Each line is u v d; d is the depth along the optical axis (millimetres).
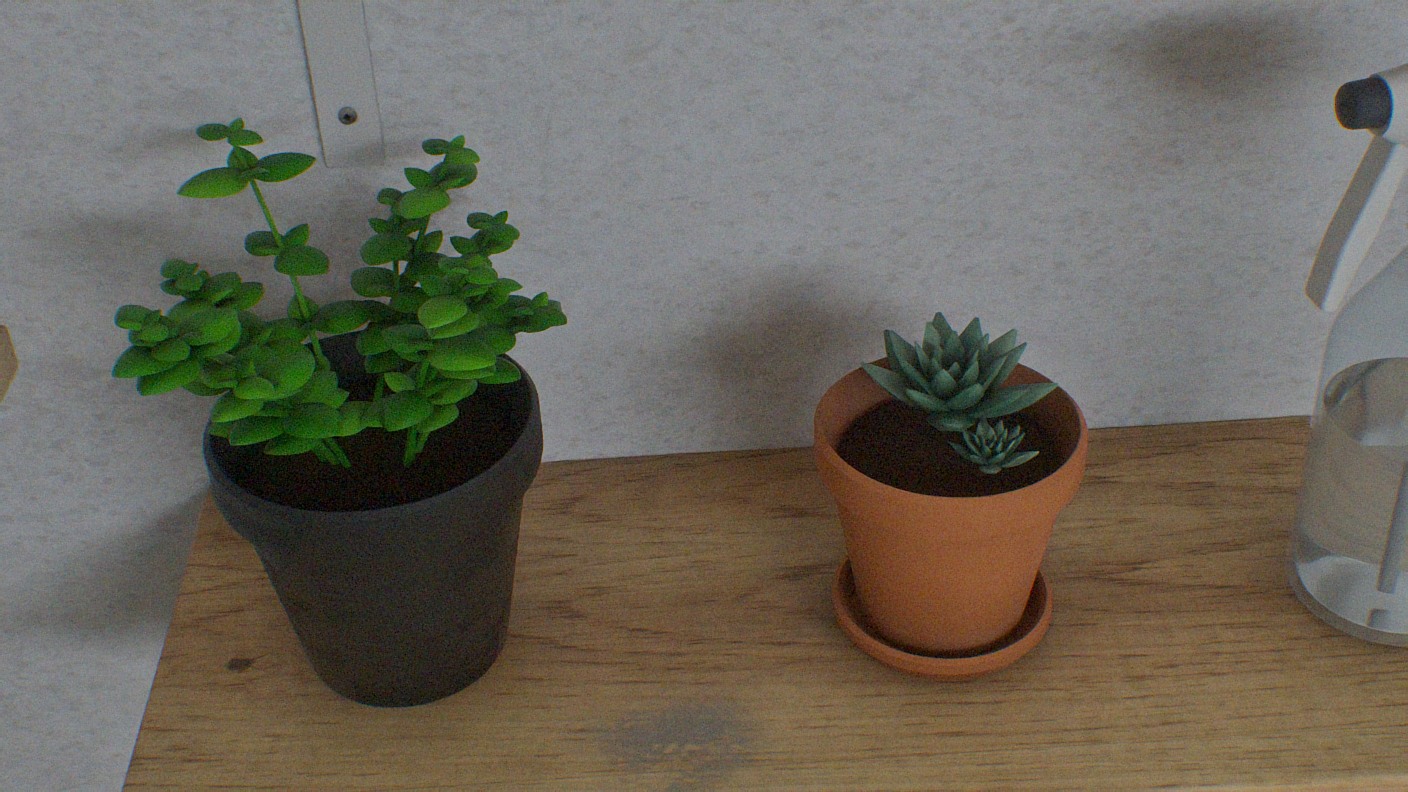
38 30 627
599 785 590
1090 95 660
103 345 699
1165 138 672
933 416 583
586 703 621
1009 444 578
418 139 657
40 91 640
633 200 675
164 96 643
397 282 602
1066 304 710
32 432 719
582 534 698
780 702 618
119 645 783
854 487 582
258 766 603
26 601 767
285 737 613
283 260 585
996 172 676
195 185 581
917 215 685
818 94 655
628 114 655
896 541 589
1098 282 705
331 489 583
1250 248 700
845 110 659
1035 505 574
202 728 619
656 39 640
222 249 678
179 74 638
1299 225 695
